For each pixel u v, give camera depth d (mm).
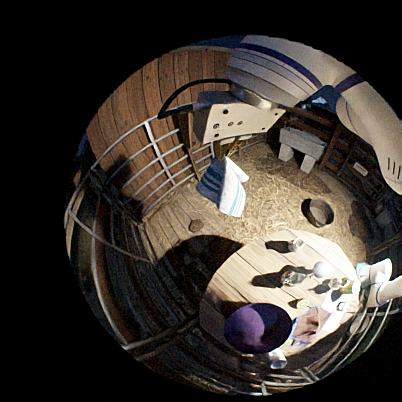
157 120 648
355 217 1319
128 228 929
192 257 957
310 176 1768
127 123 362
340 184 1743
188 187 1566
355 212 1374
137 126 465
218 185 292
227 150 198
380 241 1030
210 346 231
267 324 309
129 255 528
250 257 477
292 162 1978
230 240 1153
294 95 52
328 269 427
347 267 415
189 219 1173
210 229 1116
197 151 1317
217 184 287
